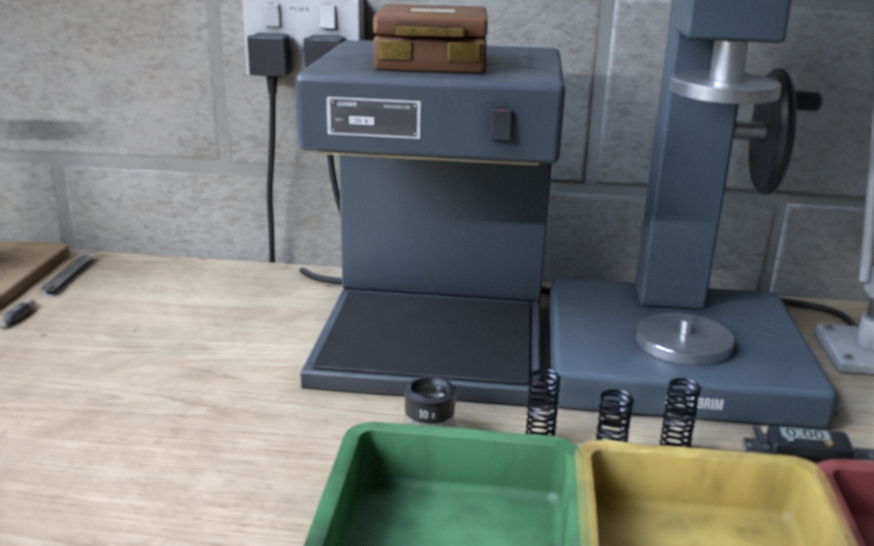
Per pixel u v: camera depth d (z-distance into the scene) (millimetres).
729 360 723
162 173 988
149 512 584
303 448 655
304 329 835
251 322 847
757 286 958
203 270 962
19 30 939
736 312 809
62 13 927
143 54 935
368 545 554
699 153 753
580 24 870
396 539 560
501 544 558
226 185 984
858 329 834
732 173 911
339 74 647
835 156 892
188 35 921
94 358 775
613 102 896
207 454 646
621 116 901
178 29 920
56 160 997
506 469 599
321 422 688
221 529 570
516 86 631
